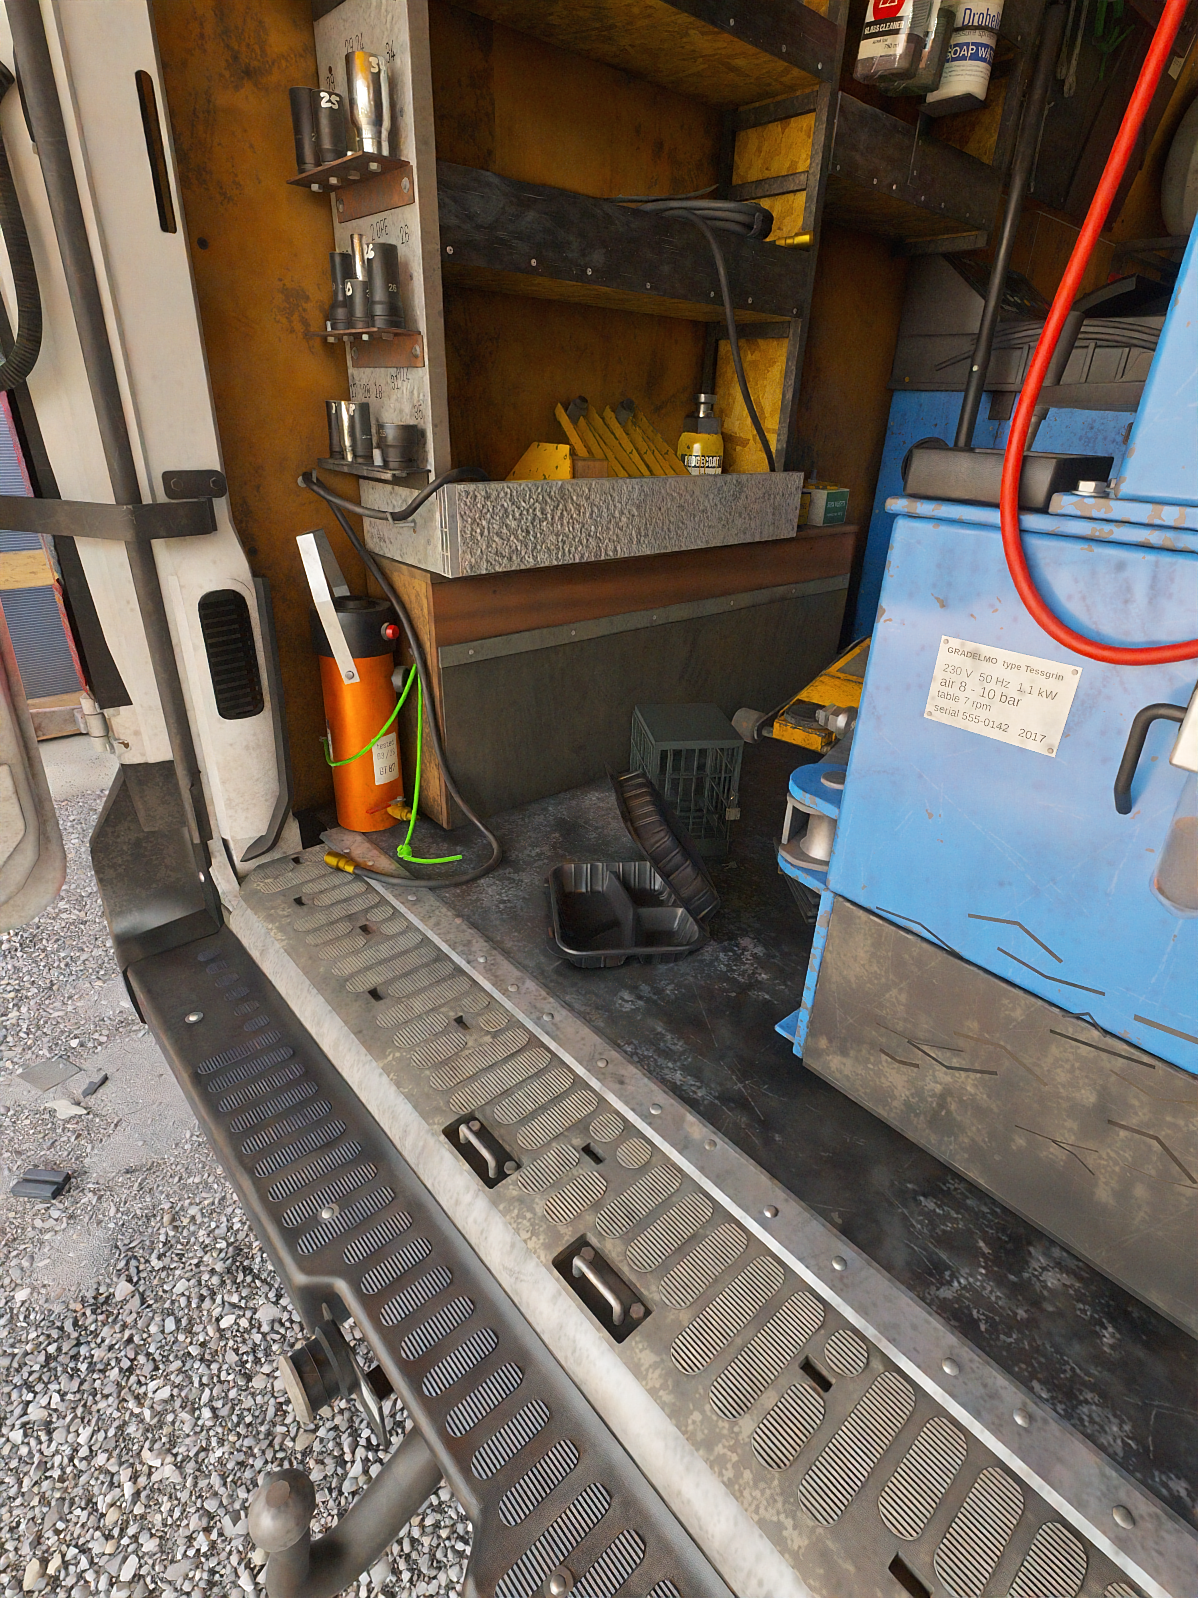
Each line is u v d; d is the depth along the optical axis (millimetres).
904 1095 772
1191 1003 557
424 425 1054
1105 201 481
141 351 911
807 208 1371
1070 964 614
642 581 1430
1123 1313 650
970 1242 701
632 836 933
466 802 1293
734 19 1124
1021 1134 687
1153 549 503
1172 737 521
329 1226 796
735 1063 883
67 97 784
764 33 1165
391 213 980
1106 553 520
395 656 1296
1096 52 1969
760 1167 762
